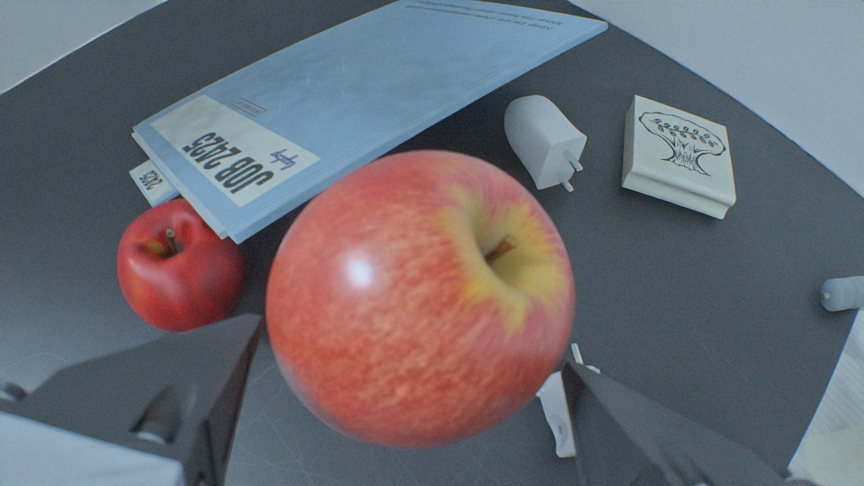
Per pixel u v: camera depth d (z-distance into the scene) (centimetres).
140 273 23.3
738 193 38.7
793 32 37.6
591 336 30.4
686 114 38.9
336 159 26.2
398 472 25.1
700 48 45.9
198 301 24.3
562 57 46.6
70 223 31.8
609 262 33.6
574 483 25.3
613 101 43.5
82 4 41.2
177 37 44.8
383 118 28.8
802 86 40.0
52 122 37.4
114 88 40.2
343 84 33.8
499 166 37.7
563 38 34.4
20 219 31.5
